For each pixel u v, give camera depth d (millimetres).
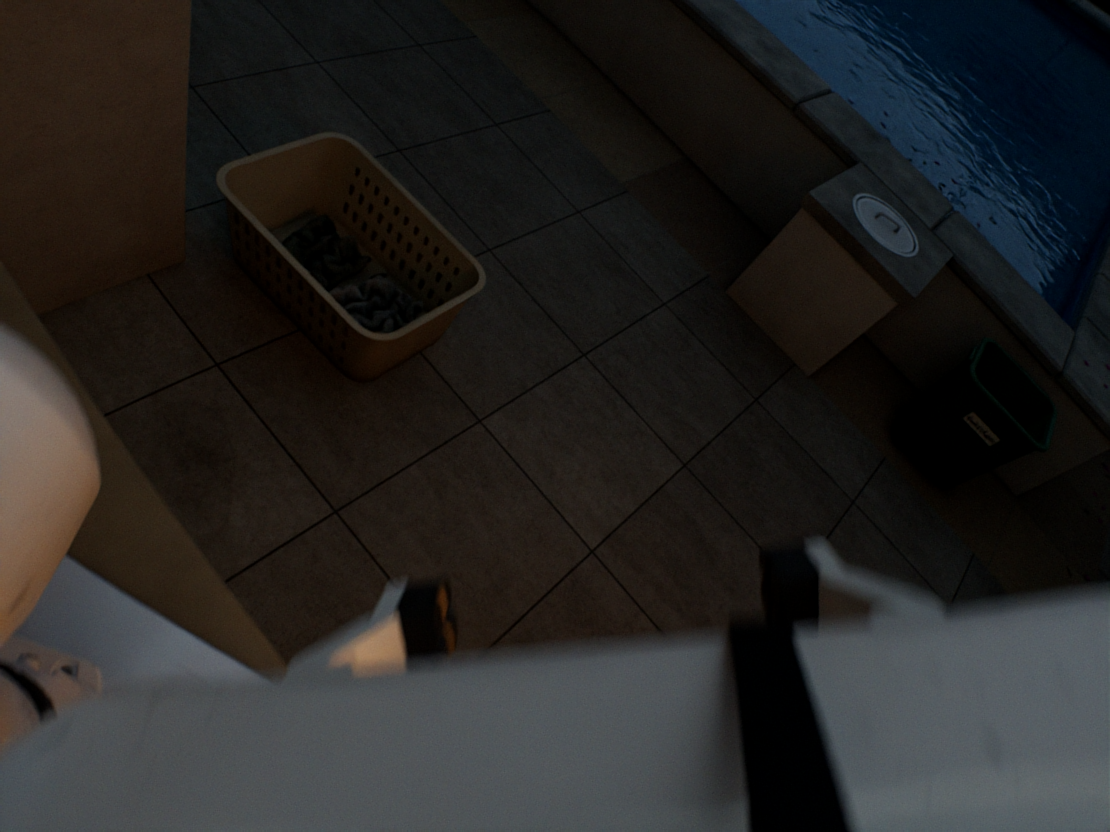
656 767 90
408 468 1665
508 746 97
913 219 2381
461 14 2784
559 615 1630
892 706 94
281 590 1414
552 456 1853
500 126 2499
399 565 1537
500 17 2892
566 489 1818
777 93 2525
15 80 1070
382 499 1599
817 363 2431
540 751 96
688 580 1828
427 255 1821
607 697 104
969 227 2568
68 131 1193
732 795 84
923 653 104
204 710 113
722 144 2790
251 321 1697
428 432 1737
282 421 1598
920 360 2666
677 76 2778
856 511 2226
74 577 490
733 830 82
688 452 2062
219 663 503
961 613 113
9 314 573
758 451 2184
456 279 1802
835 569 148
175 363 1565
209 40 2137
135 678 475
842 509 2204
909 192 2488
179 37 1204
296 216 1886
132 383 1501
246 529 1447
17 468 184
